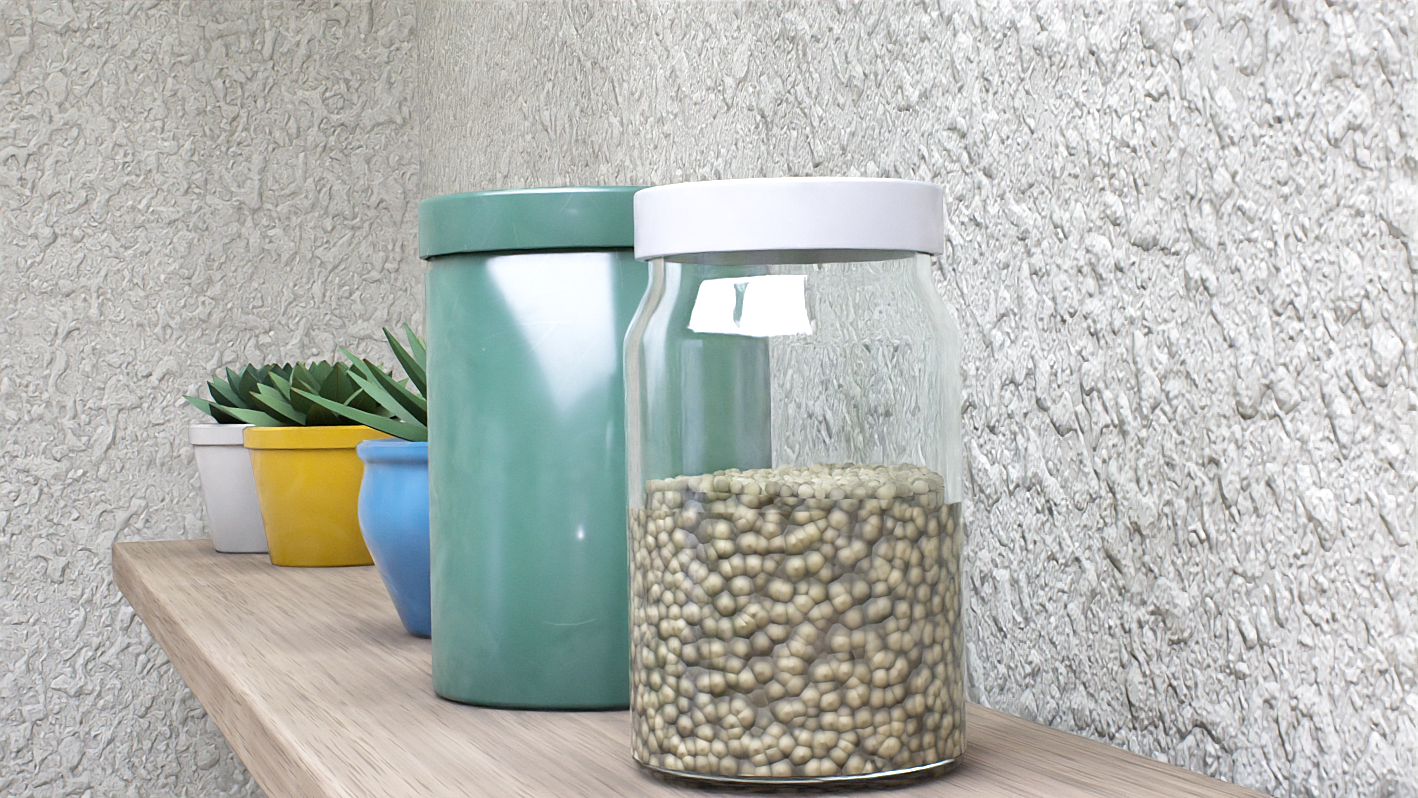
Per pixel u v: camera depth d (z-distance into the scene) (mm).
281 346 1333
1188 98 497
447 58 1271
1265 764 472
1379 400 431
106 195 1303
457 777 480
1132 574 525
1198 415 496
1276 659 468
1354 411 439
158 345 1312
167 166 1313
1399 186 424
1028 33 572
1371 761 436
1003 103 586
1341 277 443
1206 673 494
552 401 570
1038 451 571
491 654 578
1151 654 518
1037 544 572
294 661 688
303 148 1337
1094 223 540
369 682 636
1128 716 529
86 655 1299
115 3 1305
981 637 606
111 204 1304
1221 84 484
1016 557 584
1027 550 578
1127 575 528
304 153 1337
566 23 1015
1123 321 527
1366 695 437
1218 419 488
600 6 960
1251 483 475
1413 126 420
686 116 847
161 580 989
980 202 601
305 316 1337
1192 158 496
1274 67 464
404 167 1355
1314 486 453
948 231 621
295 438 1031
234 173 1325
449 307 587
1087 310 544
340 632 767
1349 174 439
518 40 1105
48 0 1293
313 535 1039
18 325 1288
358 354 1346
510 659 575
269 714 581
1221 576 488
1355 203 438
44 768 1292
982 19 597
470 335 581
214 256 1321
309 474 1034
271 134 1331
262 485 1050
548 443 571
